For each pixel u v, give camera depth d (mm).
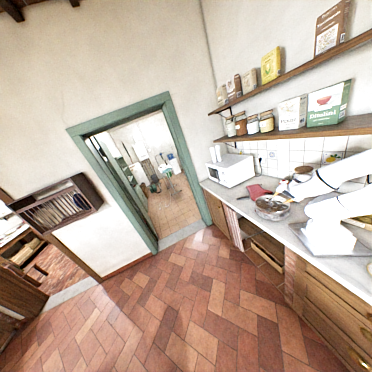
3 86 1023
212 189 1491
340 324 624
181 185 4186
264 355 879
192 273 1550
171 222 2612
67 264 2669
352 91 623
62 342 1413
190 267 1626
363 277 478
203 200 1928
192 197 3206
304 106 743
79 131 1240
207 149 1684
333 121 635
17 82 1036
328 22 530
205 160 1730
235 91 1085
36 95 1090
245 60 1027
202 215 2183
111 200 1566
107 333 1331
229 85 1112
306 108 810
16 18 913
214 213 1789
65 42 1034
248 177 1368
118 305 1541
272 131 942
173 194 3793
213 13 1102
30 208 1254
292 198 687
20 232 3316
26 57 1005
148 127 4987
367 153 385
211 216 2080
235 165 1270
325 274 571
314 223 617
